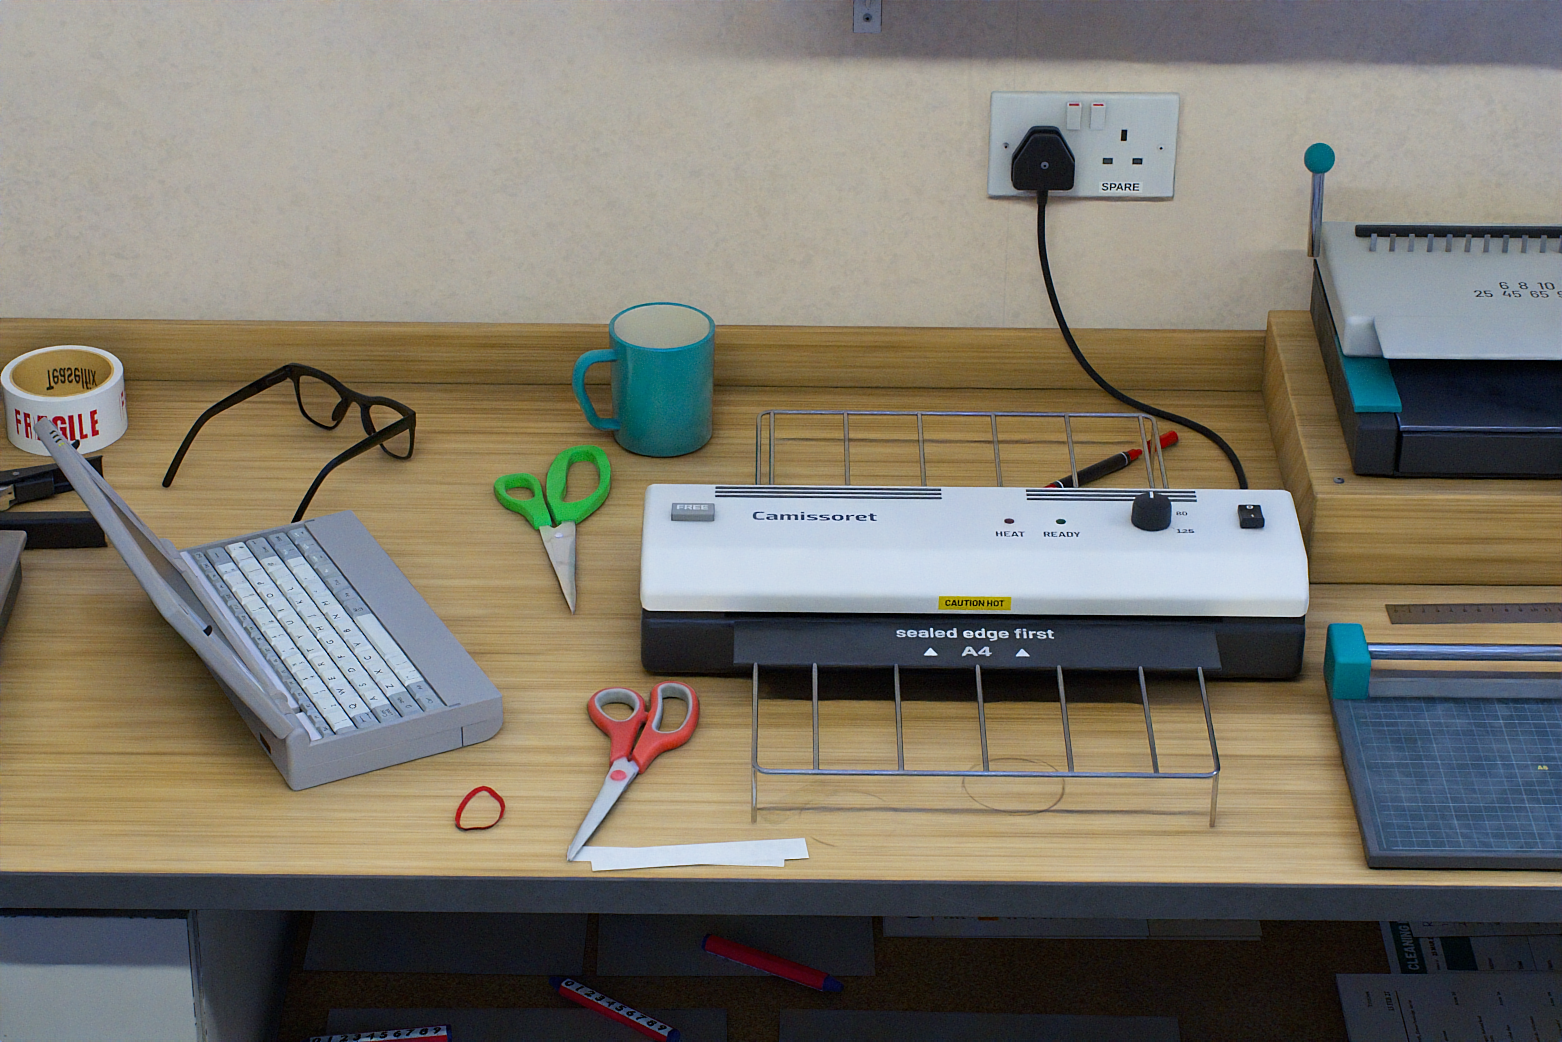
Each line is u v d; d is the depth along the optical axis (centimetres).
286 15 281.6
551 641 260.1
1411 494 264.1
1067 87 284.2
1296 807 242.9
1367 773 243.8
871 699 253.8
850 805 242.6
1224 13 281.1
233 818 240.8
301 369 285.3
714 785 244.6
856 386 293.5
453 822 240.6
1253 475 281.7
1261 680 256.4
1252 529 255.9
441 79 284.1
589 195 288.9
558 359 292.4
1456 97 284.4
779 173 287.9
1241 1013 280.8
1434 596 266.4
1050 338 291.3
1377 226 281.0
